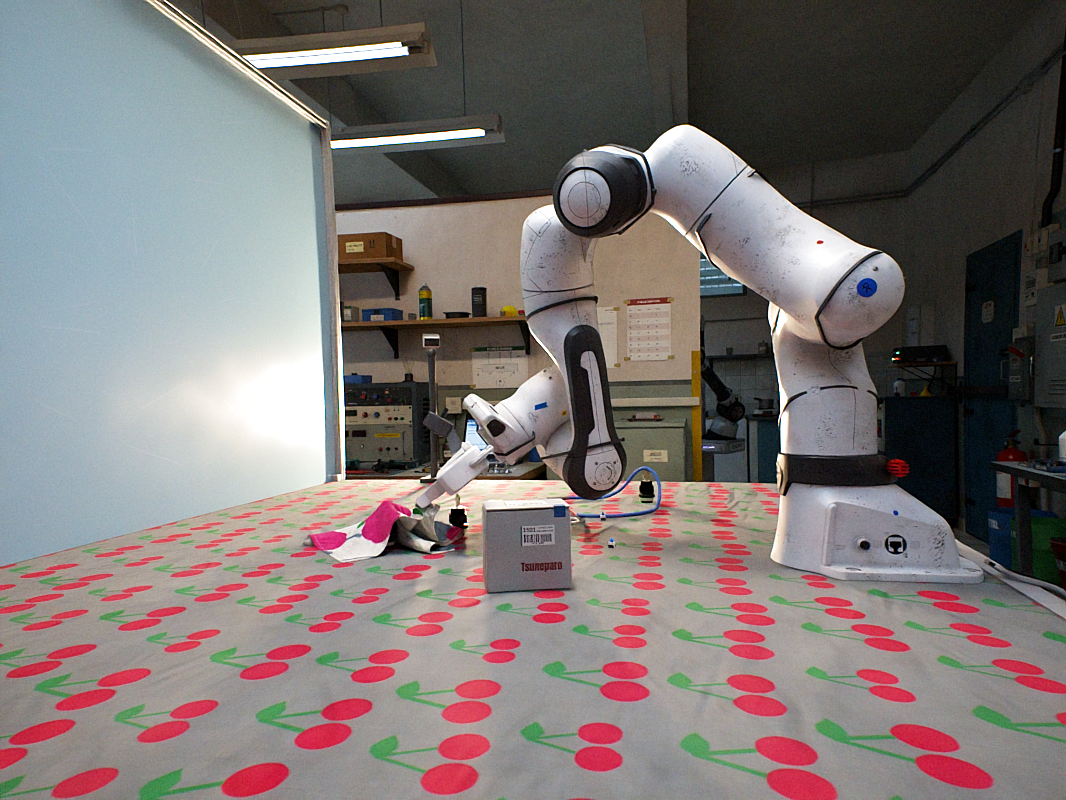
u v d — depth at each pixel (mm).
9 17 1169
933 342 6578
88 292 1257
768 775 458
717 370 7963
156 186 1411
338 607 813
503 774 457
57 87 1231
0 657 726
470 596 836
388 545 1105
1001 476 4851
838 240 898
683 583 877
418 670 623
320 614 790
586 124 6316
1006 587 881
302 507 1549
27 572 1068
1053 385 4177
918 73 5759
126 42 1371
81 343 1241
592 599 814
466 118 4323
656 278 3574
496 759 475
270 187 1758
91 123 1285
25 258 1158
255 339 1678
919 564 916
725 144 6974
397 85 5513
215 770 483
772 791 441
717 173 932
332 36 3393
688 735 504
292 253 1836
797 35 5008
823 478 932
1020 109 5130
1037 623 757
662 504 1474
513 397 1134
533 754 480
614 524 1262
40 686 646
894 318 7588
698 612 766
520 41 4884
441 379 3839
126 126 1354
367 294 3914
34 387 1163
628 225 1029
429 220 3823
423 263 3839
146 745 524
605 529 1218
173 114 1466
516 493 1671
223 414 1566
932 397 6055
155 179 1409
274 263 1760
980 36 5282
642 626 722
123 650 717
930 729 525
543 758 475
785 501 978
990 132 5578
